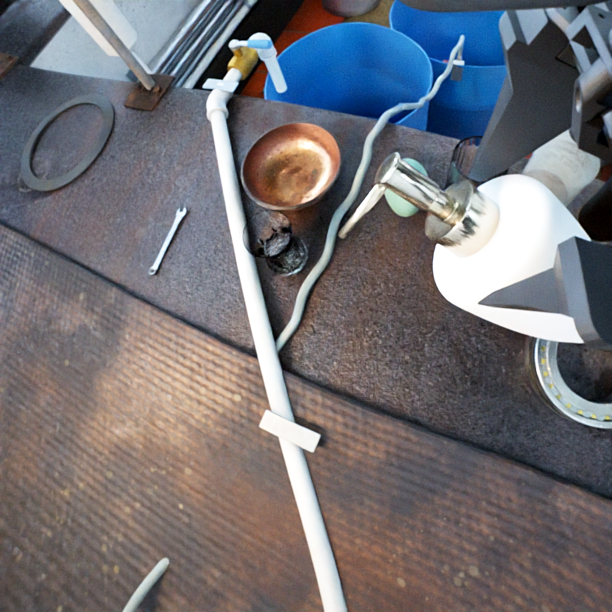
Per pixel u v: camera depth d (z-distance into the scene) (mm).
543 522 314
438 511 336
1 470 437
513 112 151
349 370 422
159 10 1128
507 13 132
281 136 521
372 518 345
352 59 1107
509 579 305
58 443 435
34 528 402
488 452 350
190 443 406
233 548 356
